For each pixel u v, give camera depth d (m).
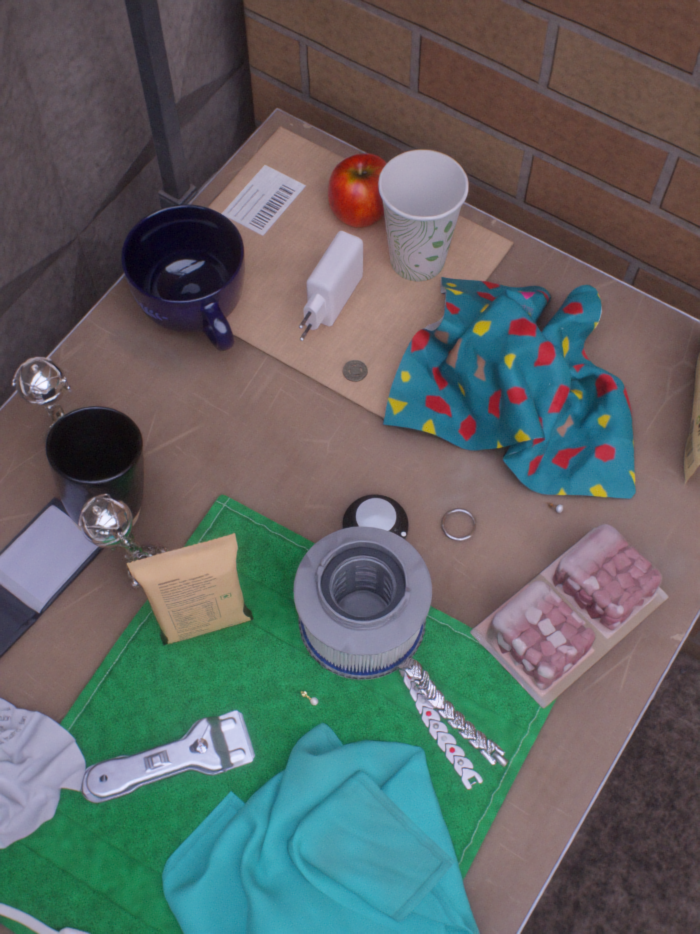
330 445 1.082
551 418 1.043
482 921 0.897
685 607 1.011
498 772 0.944
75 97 1.123
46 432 1.084
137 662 0.985
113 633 1.001
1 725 0.956
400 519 1.043
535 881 0.910
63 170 1.178
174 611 0.895
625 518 1.049
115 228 1.306
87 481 0.941
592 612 0.997
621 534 1.042
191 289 1.146
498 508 1.054
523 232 1.193
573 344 1.108
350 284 1.125
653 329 1.139
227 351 1.128
